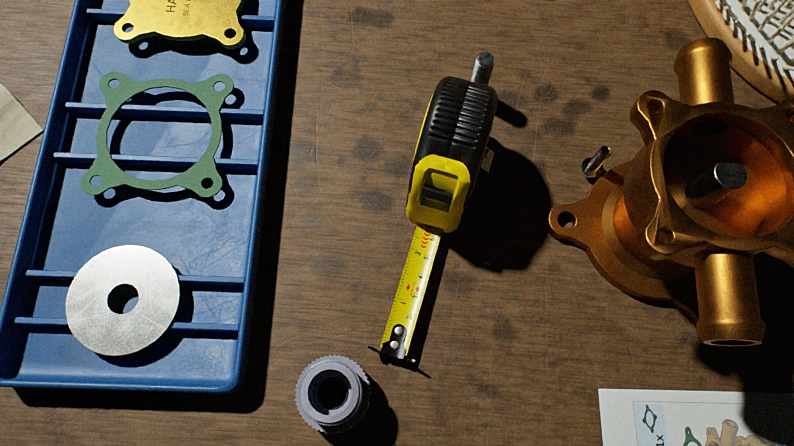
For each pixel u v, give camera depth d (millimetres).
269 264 291
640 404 272
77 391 272
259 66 321
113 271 276
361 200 302
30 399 270
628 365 278
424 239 290
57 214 293
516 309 286
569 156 311
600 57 330
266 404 271
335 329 282
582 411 272
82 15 321
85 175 291
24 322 270
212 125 301
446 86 256
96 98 314
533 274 291
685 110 237
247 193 298
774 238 221
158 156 296
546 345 281
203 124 310
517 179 307
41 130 310
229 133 308
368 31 333
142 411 269
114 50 323
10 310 270
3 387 272
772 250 223
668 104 238
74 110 307
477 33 334
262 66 321
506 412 271
